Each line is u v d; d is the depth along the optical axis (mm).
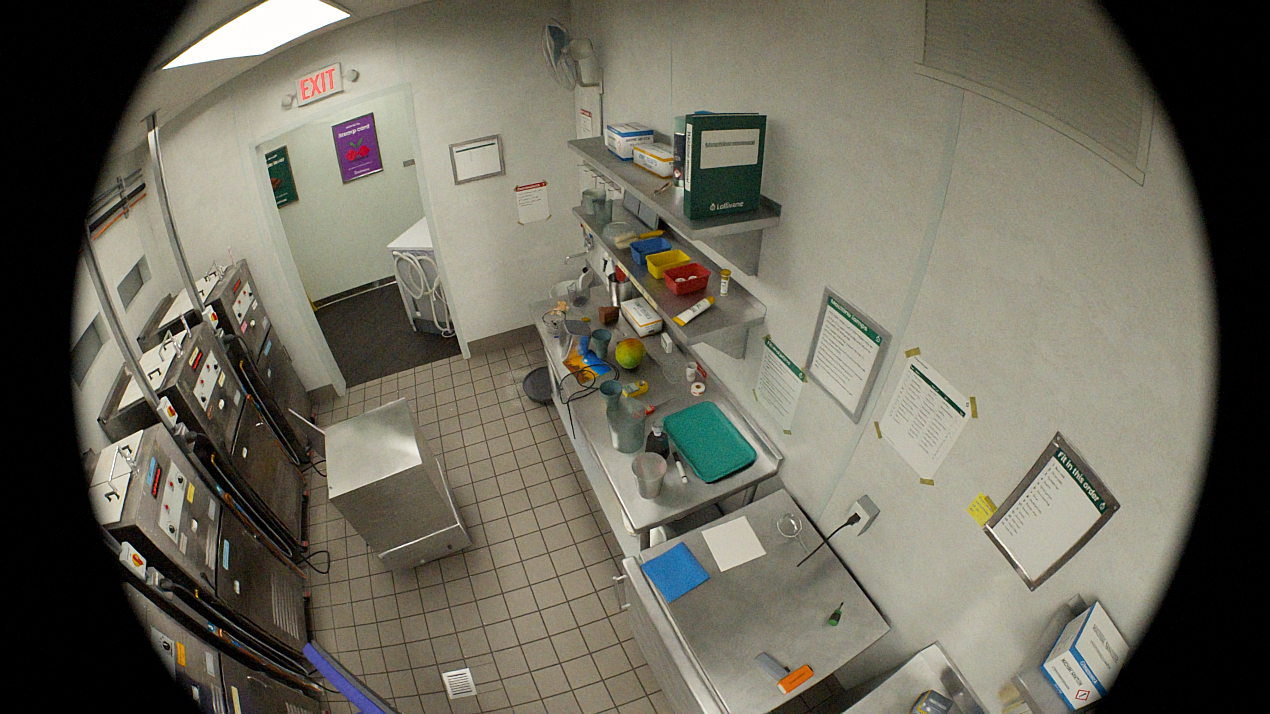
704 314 1519
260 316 2225
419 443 1937
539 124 2722
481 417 3042
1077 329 527
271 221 2178
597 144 1966
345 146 3457
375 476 1678
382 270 4413
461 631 1868
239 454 1595
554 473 2693
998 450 756
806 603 1223
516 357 3541
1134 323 392
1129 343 409
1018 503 698
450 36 2105
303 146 3215
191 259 1903
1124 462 425
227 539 1212
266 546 1660
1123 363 428
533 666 1760
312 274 4006
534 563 2217
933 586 981
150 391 957
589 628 1940
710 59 1315
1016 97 498
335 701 1362
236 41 767
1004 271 667
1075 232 485
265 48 1182
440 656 1737
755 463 1674
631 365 2030
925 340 913
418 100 2270
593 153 1835
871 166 911
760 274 1474
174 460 992
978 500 820
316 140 3260
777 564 1343
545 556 2254
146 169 1268
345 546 2158
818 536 1412
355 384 3279
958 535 888
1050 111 436
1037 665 437
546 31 1818
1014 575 703
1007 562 729
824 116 985
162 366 1195
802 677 995
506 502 2517
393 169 3862
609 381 1867
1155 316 339
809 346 1336
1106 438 475
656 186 1473
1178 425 288
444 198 2737
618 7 1751
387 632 1787
